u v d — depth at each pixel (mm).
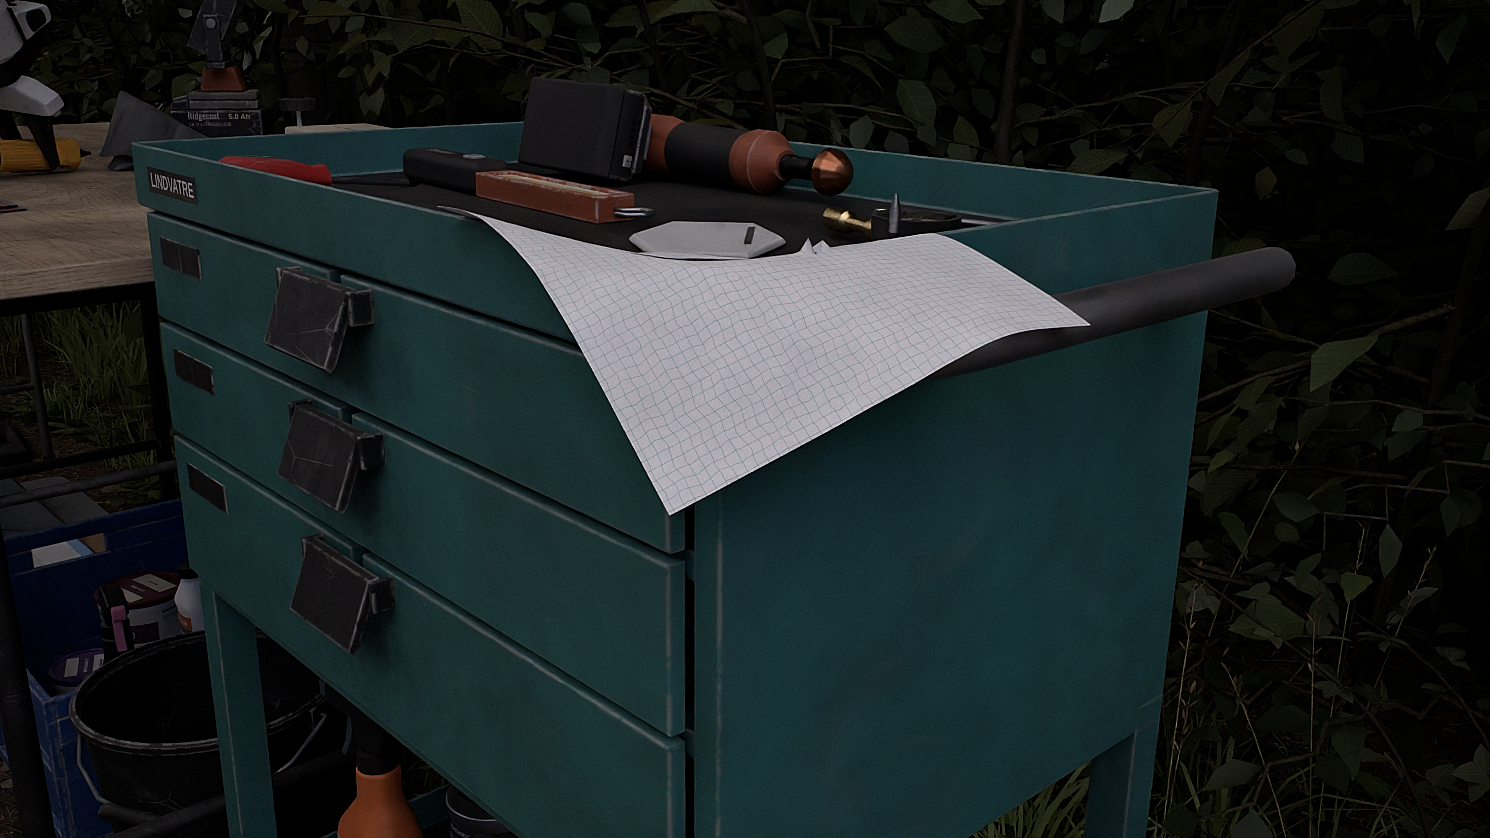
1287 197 2699
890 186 1086
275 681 1692
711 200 1086
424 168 1147
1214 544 1703
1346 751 1334
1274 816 1616
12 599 1208
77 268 1107
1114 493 871
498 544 757
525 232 636
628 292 579
